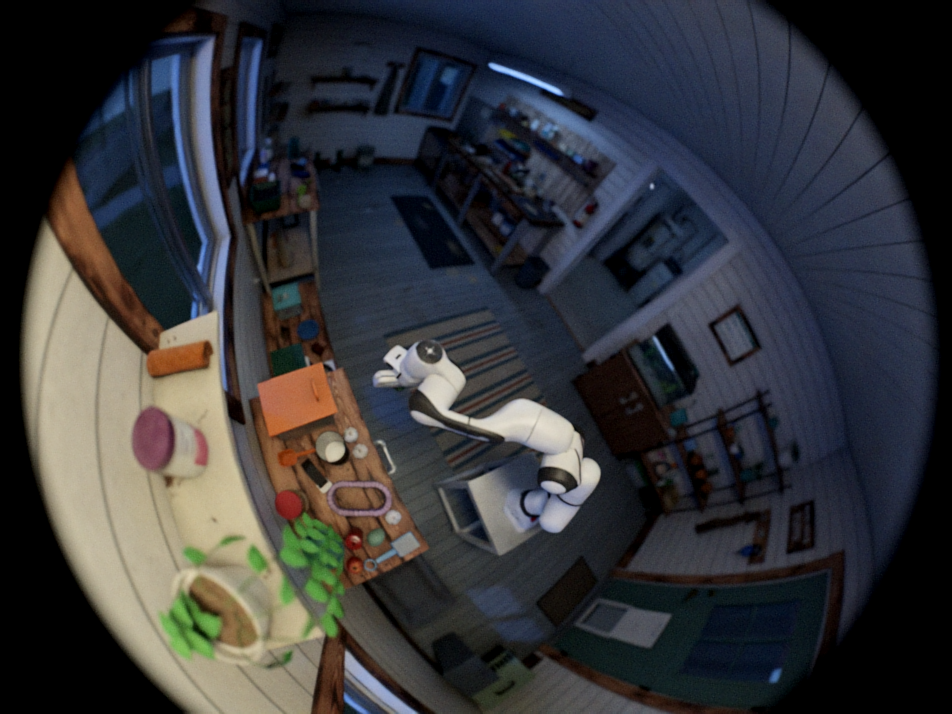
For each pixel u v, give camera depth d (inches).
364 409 67.31
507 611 53.38
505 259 106.84
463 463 71.84
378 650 21.16
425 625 44.19
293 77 49.32
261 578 7.51
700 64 9.21
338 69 58.66
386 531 31.25
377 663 17.21
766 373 50.82
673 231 130.92
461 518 63.98
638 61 19.88
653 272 153.06
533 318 113.18
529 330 108.49
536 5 15.00
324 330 61.46
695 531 60.91
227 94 11.96
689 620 29.14
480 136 114.99
